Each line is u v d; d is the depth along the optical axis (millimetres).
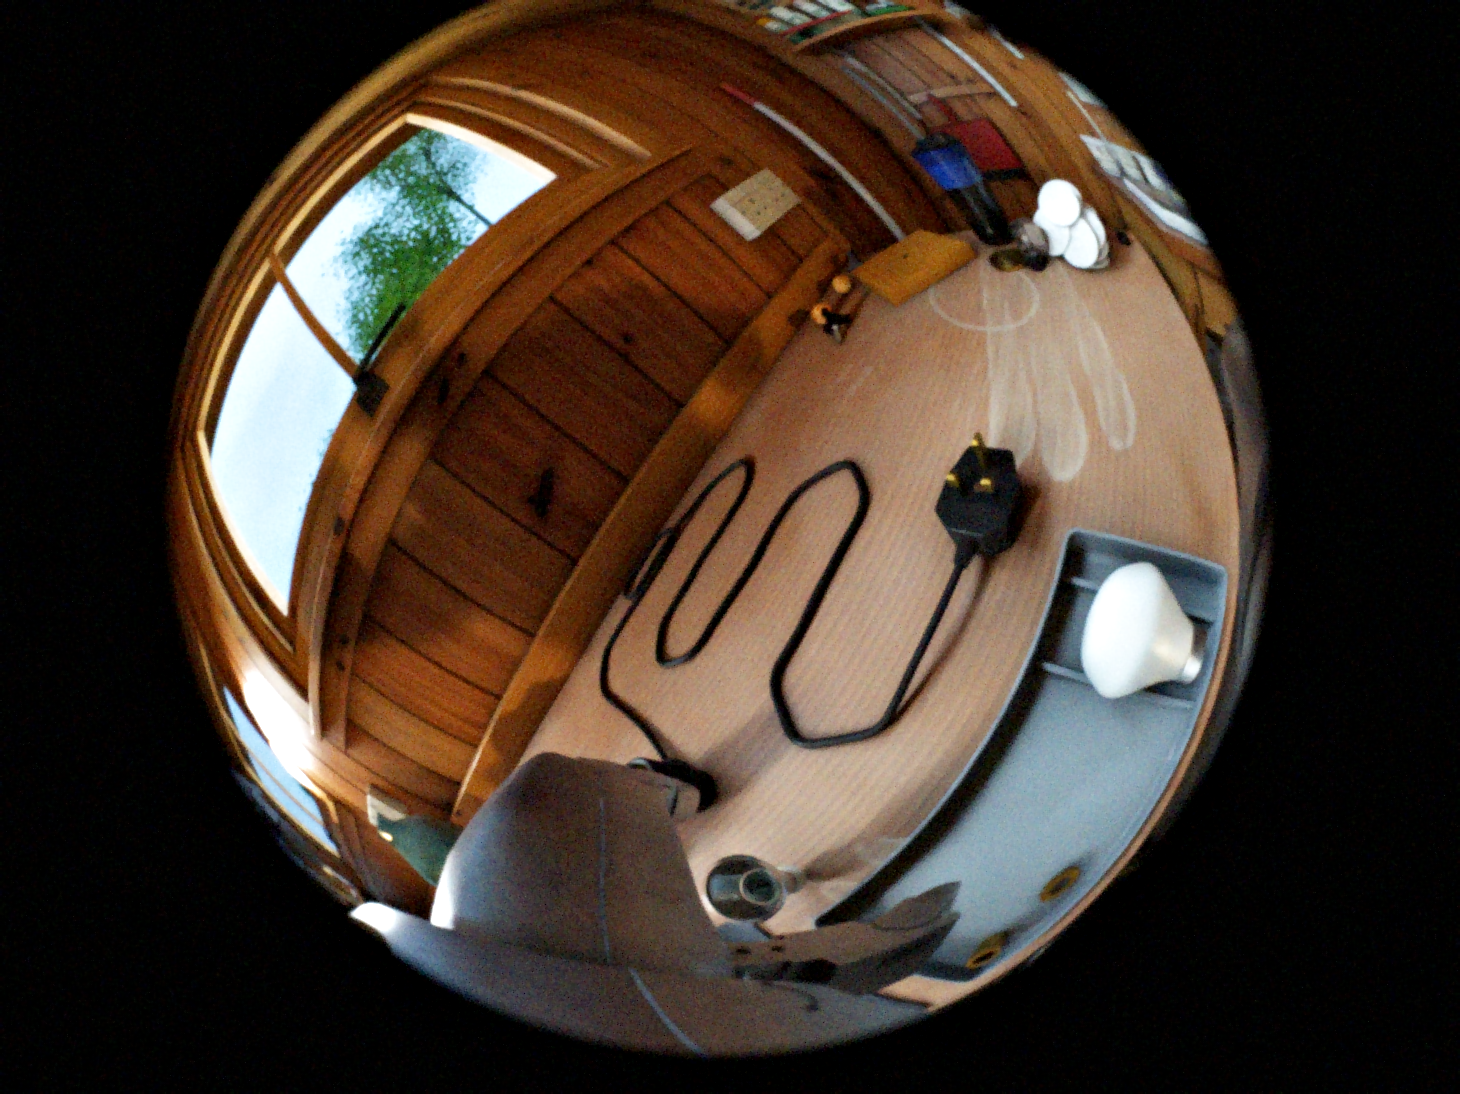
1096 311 157
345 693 263
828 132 552
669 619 368
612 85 304
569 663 442
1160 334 82
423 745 342
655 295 452
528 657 414
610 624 442
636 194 393
